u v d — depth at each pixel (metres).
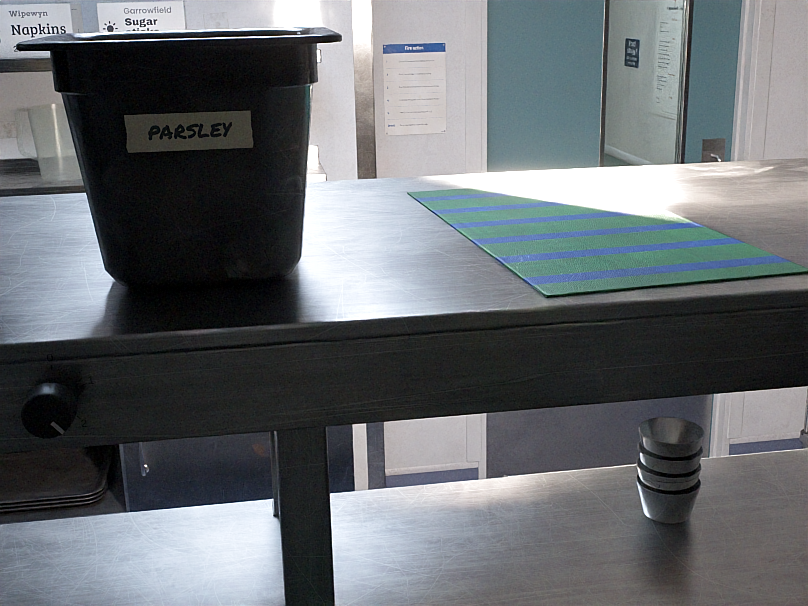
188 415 0.563
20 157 2.929
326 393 0.572
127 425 0.559
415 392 0.581
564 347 0.588
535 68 3.523
